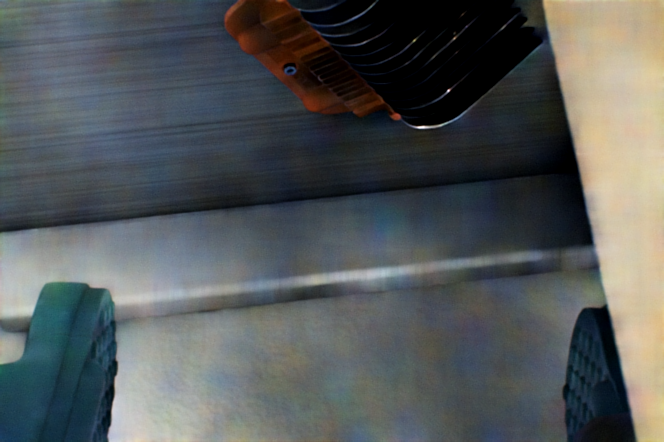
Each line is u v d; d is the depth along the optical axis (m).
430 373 0.399
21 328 0.398
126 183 0.388
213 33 0.327
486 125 0.385
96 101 0.347
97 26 0.318
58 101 0.345
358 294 0.412
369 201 0.409
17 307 0.390
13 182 0.379
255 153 0.382
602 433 0.065
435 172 0.406
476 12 0.317
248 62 0.340
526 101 0.376
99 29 0.320
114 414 0.392
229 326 0.406
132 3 0.312
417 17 0.306
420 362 0.401
